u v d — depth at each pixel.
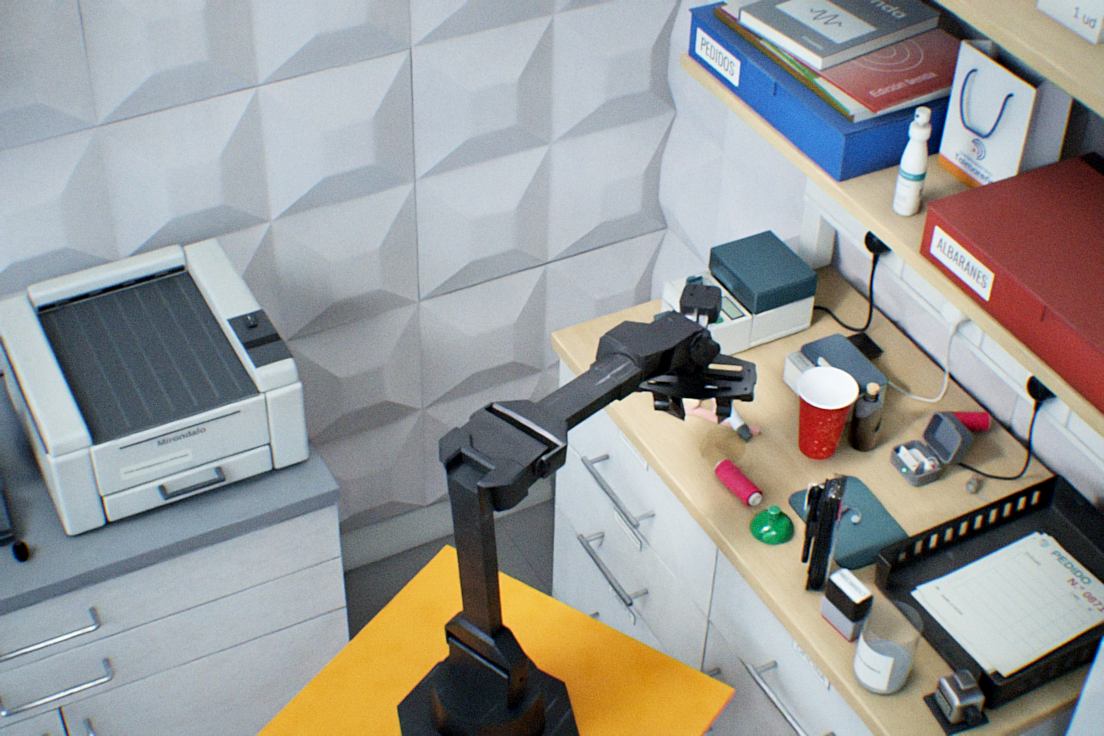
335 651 2.545
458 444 1.673
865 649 1.870
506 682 1.837
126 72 2.336
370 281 2.763
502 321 2.969
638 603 2.436
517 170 2.807
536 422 1.709
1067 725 1.957
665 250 3.079
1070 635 1.959
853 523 2.108
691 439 2.234
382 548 3.229
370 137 2.590
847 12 2.066
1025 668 1.926
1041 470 2.196
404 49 2.566
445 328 2.932
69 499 2.183
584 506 2.516
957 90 1.930
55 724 2.346
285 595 2.417
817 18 2.051
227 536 2.273
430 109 2.646
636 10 2.727
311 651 2.518
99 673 2.328
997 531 2.101
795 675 2.047
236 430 2.254
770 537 2.079
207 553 2.291
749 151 2.669
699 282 2.378
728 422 2.250
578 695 1.989
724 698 1.989
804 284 2.353
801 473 2.186
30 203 2.369
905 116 1.954
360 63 2.543
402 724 1.939
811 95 1.986
